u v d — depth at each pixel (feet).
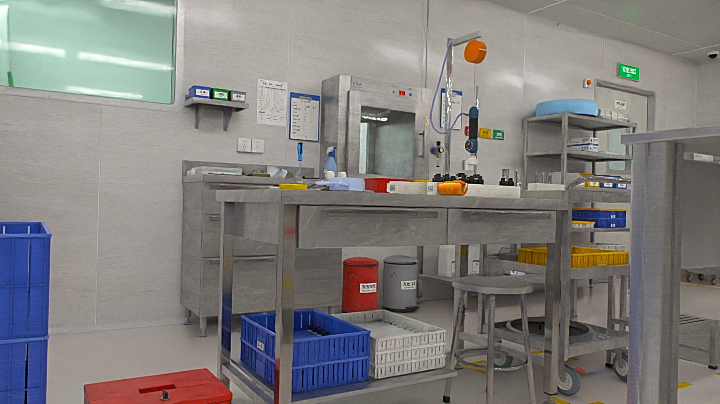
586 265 7.636
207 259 9.782
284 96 12.138
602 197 7.573
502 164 15.688
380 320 7.344
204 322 9.912
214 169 11.269
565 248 7.220
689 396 7.421
